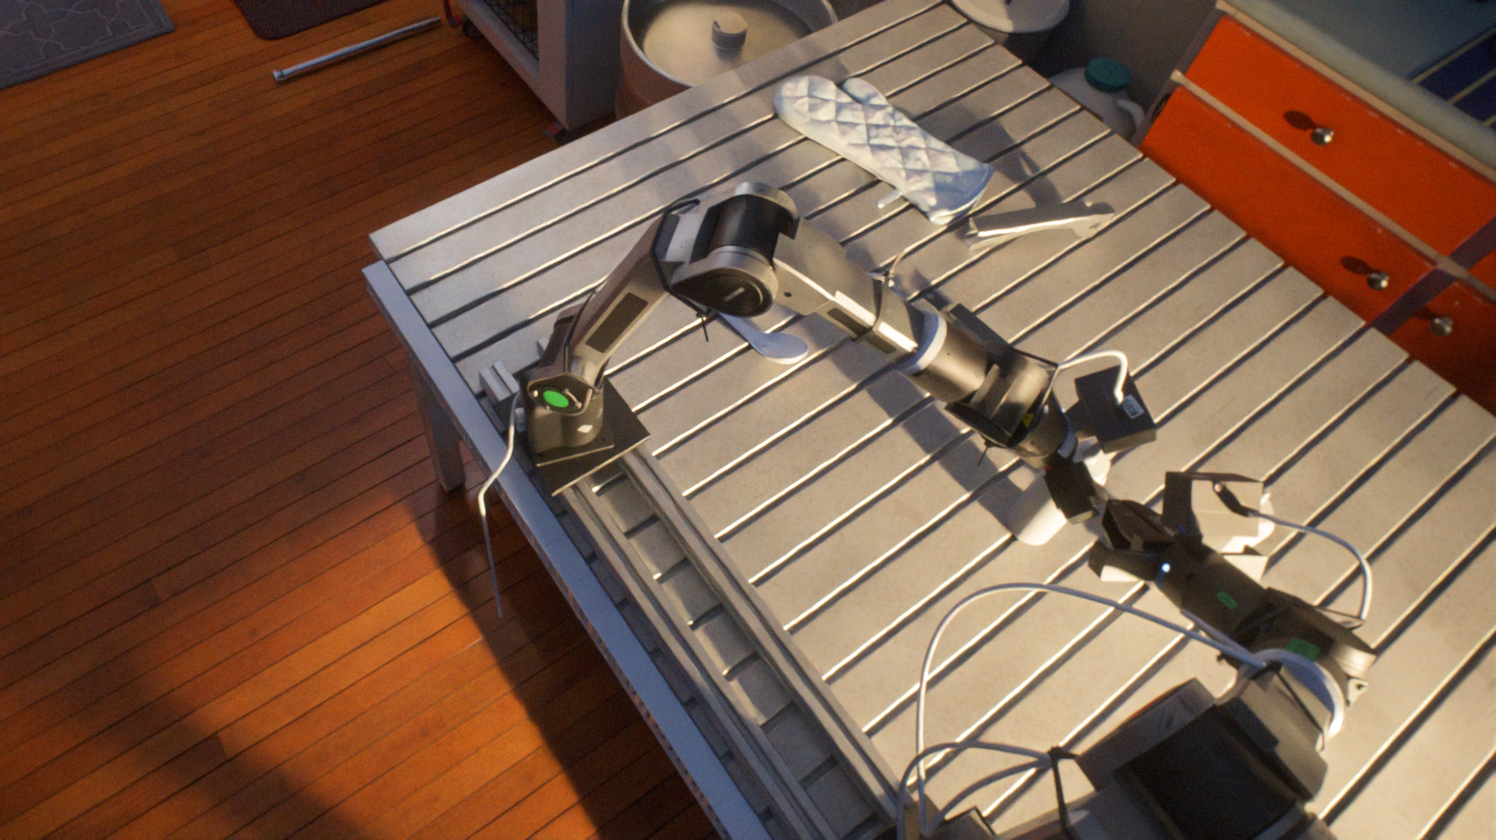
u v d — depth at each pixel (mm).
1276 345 1251
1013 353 816
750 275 746
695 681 950
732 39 1817
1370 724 979
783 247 762
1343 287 1600
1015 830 648
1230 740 523
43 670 1653
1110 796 548
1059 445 881
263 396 1982
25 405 1949
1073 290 1292
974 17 2187
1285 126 1567
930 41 1596
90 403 1957
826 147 1432
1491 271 1412
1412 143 1425
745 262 748
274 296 2129
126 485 1857
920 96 1505
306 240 2224
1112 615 1046
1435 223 1445
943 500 1106
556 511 1082
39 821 1522
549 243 1306
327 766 1582
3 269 2144
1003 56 1569
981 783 645
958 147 1443
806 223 784
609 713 1647
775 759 911
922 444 1148
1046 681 991
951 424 1165
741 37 1822
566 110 2250
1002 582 1052
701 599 1029
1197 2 2058
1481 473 1152
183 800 1545
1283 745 531
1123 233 1355
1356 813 930
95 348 2033
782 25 1895
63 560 1766
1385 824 926
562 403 987
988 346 836
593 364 950
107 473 1870
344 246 2218
